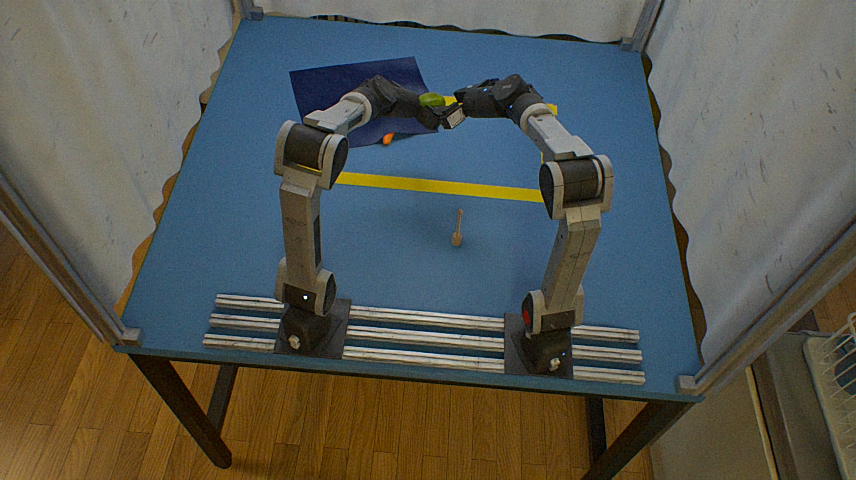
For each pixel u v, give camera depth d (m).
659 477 1.803
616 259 1.368
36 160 0.960
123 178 1.210
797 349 1.277
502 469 1.922
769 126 1.086
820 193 0.937
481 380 1.206
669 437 1.755
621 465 1.589
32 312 2.155
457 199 1.444
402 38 1.773
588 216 0.914
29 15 0.909
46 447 1.898
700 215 1.357
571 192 0.897
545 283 1.040
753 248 1.118
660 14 1.688
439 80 1.678
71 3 1.008
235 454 1.912
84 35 1.052
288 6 1.791
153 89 1.300
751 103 1.147
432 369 1.200
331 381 2.060
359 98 1.054
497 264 1.346
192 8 1.493
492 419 2.011
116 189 1.207
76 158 1.074
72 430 1.931
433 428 1.986
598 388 1.197
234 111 1.576
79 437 1.920
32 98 0.934
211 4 1.615
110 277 1.212
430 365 1.197
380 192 1.446
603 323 1.275
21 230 0.900
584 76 1.714
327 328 1.189
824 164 0.931
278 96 1.614
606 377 1.185
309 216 0.948
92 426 1.941
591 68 1.735
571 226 0.908
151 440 1.924
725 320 1.162
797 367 1.253
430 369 1.200
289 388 2.040
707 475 1.513
